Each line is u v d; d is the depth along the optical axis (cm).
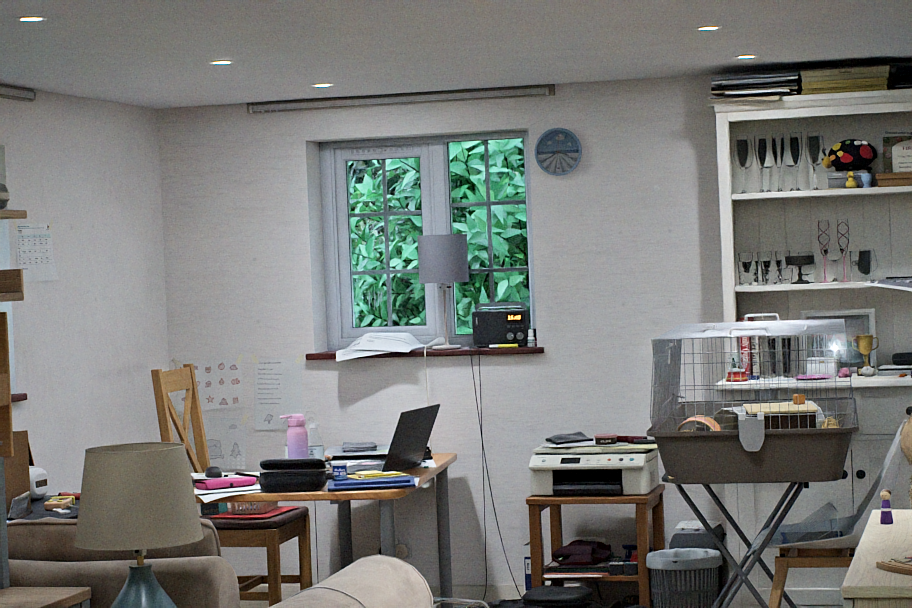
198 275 839.2
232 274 835.4
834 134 769.1
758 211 777.3
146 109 830.3
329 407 826.7
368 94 812.7
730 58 720.0
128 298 806.6
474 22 577.5
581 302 798.9
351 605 462.1
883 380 724.0
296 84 754.2
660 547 783.0
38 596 421.8
